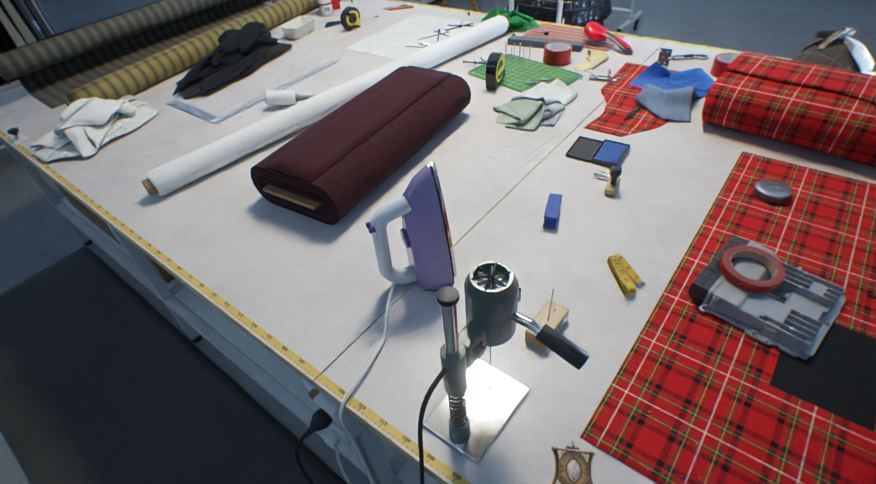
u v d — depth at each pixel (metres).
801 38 3.859
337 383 0.854
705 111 1.310
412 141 1.296
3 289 2.471
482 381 0.823
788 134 1.207
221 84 1.862
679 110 1.432
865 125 1.099
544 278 0.993
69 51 2.014
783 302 0.876
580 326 0.897
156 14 2.222
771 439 0.711
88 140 1.573
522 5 2.176
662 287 0.947
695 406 0.760
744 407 0.751
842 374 0.774
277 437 1.730
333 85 1.802
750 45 3.843
